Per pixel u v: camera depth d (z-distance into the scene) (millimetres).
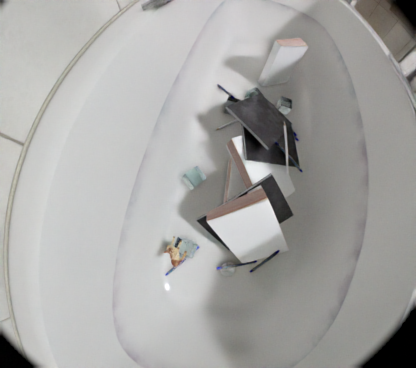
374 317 107
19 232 96
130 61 177
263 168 456
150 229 404
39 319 73
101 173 189
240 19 616
